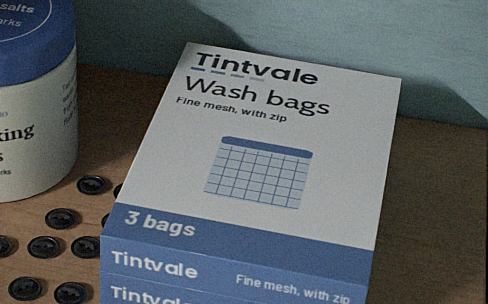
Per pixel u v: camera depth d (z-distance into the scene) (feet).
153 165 2.059
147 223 1.935
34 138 2.134
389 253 2.171
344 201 2.018
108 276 1.961
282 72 2.324
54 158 2.204
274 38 2.482
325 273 1.871
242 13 2.458
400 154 2.417
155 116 2.175
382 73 2.486
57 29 2.070
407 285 2.106
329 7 2.411
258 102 2.236
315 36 2.460
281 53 2.502
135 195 1.990
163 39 2.535
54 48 2.065
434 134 2.482
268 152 2.113
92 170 2.302
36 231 2.148
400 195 2.310
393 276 2.122
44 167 2.192
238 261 1.879
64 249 2.116
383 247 2.183
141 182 2.019
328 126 2.190
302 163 2.095
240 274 1.894
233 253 1.892
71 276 2.062
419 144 2.449
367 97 2.276
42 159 2.177
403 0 2.369
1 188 2.170
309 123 2.193
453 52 2.422
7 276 2.050
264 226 1.951
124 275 1.951
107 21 2.533
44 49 2.038
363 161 2.112
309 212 1.988
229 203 1.991
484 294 2.105
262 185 2.037
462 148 2.449
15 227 2.153
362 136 2.173
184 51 2.359
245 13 2.457
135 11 2.504
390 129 2.197
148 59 2.575
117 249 1.916
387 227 2.230
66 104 2.171
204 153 2.097
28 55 2.016
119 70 2.587
